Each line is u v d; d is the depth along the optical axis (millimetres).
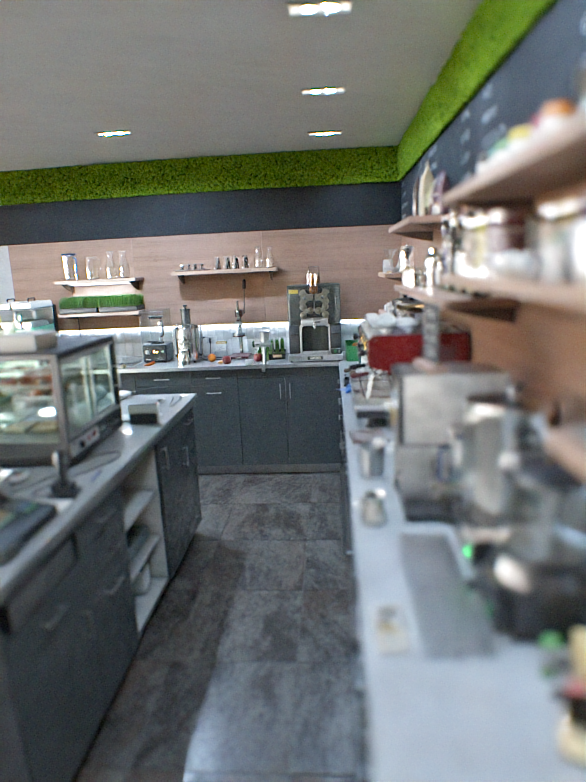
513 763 884
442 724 971
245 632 2806
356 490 2015
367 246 5012
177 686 2450
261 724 2222
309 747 2102
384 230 4972
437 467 1805
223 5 2081
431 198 2839
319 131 4180
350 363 4576
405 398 1763
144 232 5107
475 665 1112
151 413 3008
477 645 1172
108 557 2197
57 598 1846
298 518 4065
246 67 2759
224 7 2098
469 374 1734
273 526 3956
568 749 875
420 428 1780
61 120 3520
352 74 2932
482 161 1732
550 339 1652
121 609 2392
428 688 1057
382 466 2120
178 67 2710
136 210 5068
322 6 2121
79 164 4960
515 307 1961
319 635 2758
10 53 2406
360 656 1949
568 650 1138
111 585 2296
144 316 5285
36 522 1761
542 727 950
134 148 4448
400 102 3493
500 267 1227
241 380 4759
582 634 1053
